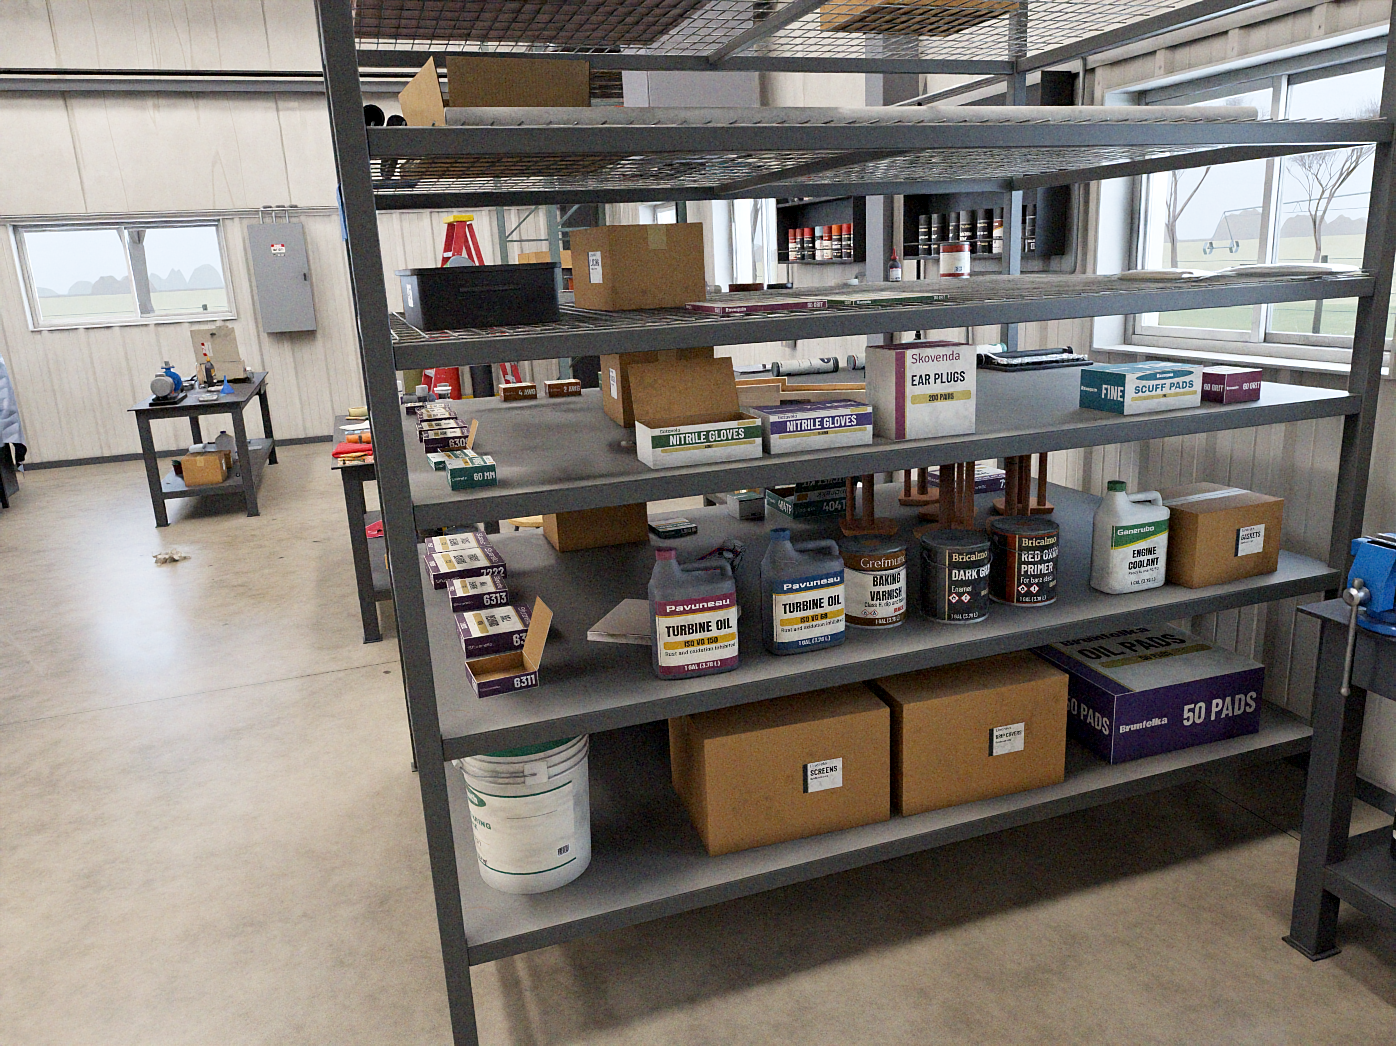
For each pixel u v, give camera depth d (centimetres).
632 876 228.8
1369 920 251.9
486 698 213.6
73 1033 235.1
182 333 999.7
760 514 351.9
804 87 629.8
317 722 393.4
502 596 271.4
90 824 326.5
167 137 968.8
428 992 242.8
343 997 242.5
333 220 1019.9
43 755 376.7
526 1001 238.2
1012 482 314.0
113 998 246.0
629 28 292.3
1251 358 331.1
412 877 289.3
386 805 329.3
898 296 219.8
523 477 203.9
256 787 345.2
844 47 572.3
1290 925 251.5
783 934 257.3
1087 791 255.0
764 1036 224.0
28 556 661.8
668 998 237.0
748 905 269.5
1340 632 221.7
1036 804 250.3
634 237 242.5
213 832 318.2
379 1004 239.6
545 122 190.7
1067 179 349.1
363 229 170.5
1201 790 314.6
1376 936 246.1
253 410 1036.5
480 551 307.1
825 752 236.8
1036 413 250.6
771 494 362.3
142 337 989.0
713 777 230.1
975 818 245.3
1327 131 233.5
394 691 419.1
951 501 337.3
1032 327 427.5
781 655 228.9
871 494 322.3
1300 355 321.4
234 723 396.1
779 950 251.5
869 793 242.9
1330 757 228.1
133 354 989.8
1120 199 379.4
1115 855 283.6
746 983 240.6
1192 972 237.1
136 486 876.8
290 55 989.5
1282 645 327.6
